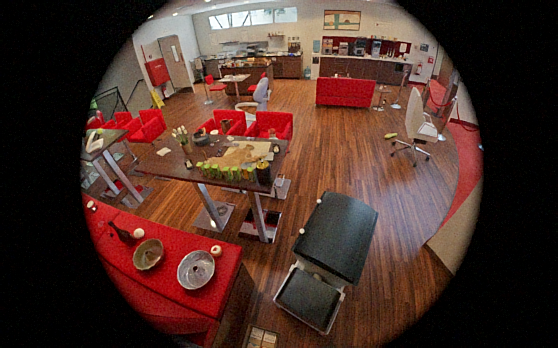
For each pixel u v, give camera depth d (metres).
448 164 2.820
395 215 2.166
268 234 2.071
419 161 2.917
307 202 2.404
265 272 1.764
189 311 0.874
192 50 6.980
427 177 2.621
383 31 5.486
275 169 1.356
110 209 1.536
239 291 1.277
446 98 3.842
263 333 1.359
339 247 1.207
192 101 5.712
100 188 2.788
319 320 1.026
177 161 1.497
